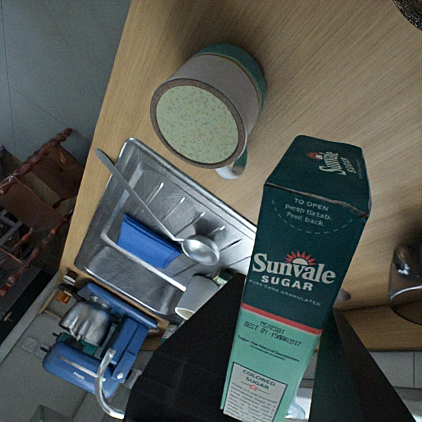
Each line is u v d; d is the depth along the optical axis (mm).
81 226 791
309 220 106
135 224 646
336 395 119
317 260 112
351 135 311
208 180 453
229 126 261
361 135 306
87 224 765
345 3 229
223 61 262
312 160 133
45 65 1624
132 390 75
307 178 114
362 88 271
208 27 282
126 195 582
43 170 2216
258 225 115
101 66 1487
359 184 114
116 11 1237
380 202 361
